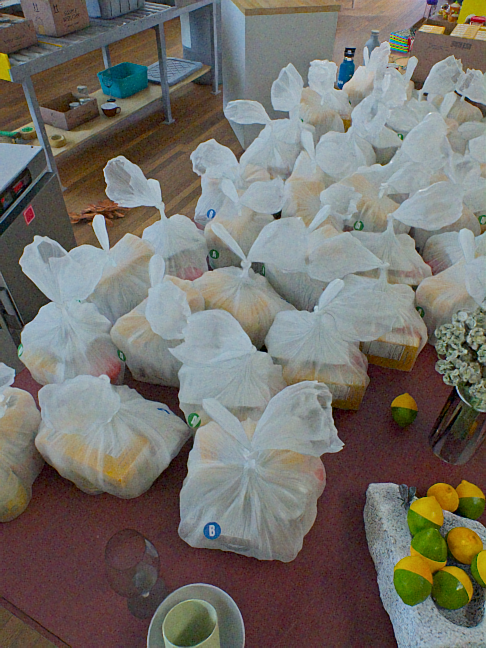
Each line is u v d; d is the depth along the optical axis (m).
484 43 1.892
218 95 4.457
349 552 0.898
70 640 0.793
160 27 3.518
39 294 1.984
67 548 0.894
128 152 3.639
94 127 3.430
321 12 3.155
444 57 1.982
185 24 4.351
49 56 2.785
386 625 0.816
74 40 2.944
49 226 2.002
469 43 1.913
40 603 0.830
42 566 0.872
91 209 3.040
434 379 1.188
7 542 0.900
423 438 1.071
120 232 2.915
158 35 3.548
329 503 0.963
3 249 1.709
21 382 1.159
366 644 0.796
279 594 0.846
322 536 0.917
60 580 0.856
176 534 0.915
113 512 0.943
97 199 3.170
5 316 1.831
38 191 1.899
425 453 1.045
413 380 1.185
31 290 1.920
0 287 1.746
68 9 2.968
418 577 0.716
